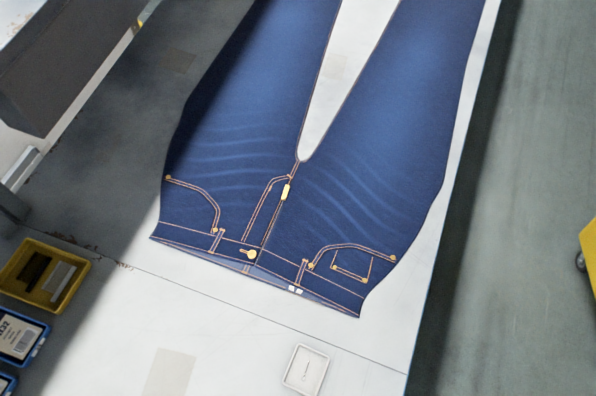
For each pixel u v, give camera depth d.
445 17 1.118
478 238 1.729
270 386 0.732
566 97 2.049
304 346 0.750
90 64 0.575
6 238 0.827
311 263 0.820
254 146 0.934
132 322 0.772
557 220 1.772
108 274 0.809
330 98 1.003
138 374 0.736
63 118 1.147
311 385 0.731
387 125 0.967
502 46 2.183
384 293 0.806
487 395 1.481
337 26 1.103
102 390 0.724
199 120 0.961
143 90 0.999
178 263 0.821
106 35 0.586
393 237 0.850
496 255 1.699
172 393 0.724
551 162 1.892
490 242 1.723
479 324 1.582
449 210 1.780
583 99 2.046
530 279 1.661
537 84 2.081
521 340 1.562
